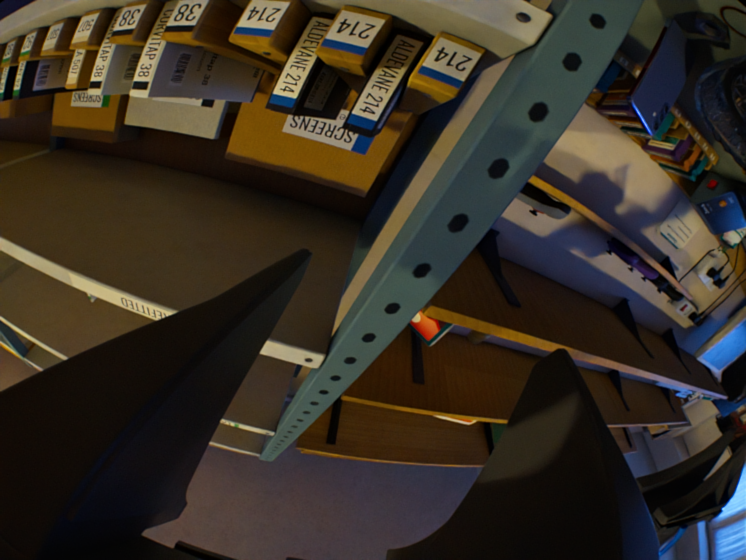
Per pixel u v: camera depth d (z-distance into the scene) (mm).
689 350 804
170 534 466
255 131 330
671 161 284
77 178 294
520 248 553
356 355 224
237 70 190
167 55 104
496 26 68
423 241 149
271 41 97
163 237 271
